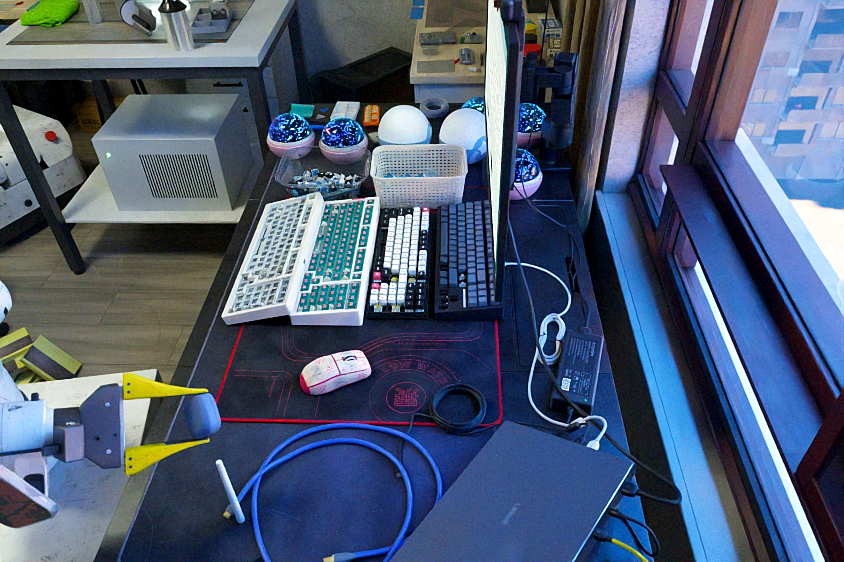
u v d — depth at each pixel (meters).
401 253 1.452
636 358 1.491
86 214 2.536
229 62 2.023
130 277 2.609
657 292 1.541
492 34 1.235
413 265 1.397
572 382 1.147
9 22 3.380
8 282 2.608
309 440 1.110
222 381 1.208
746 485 1.101
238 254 1.500
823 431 0.746
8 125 2.210
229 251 1.509
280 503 1.024
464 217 1.512
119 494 1.212
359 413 1.144
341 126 1.722
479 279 1.339
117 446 0.901
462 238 1.453
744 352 0.956
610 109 1.768
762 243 1.086
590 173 1.706
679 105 1.466
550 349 1.254
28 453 0.834
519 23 0.860
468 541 0.909
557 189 1.660
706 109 1.305
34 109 3.398
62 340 2.357
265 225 1.529
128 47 2.088
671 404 1.297
